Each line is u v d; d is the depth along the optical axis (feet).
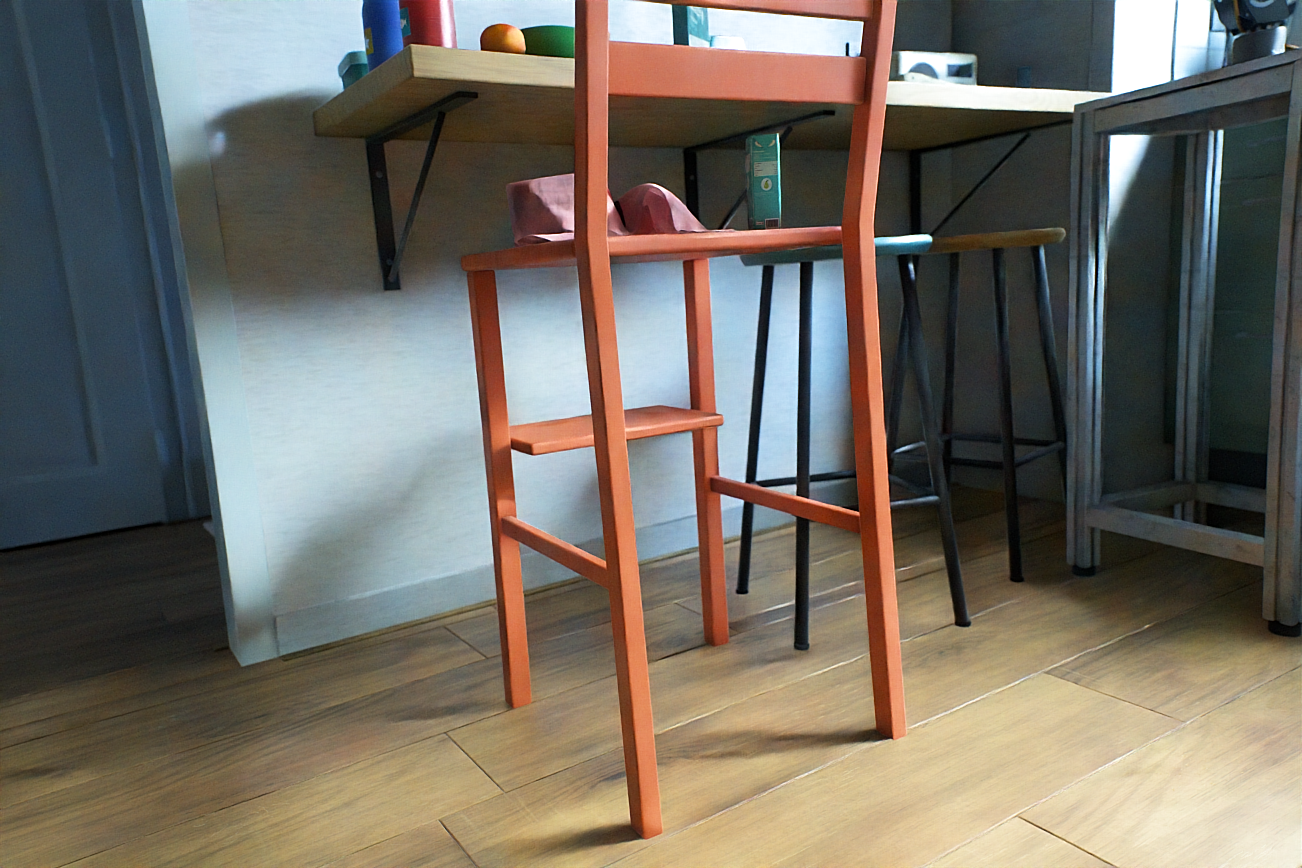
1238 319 7.145
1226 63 7.588
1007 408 5.810
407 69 3.979
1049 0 7.200
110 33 8.378
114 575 7.351
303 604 5.475
